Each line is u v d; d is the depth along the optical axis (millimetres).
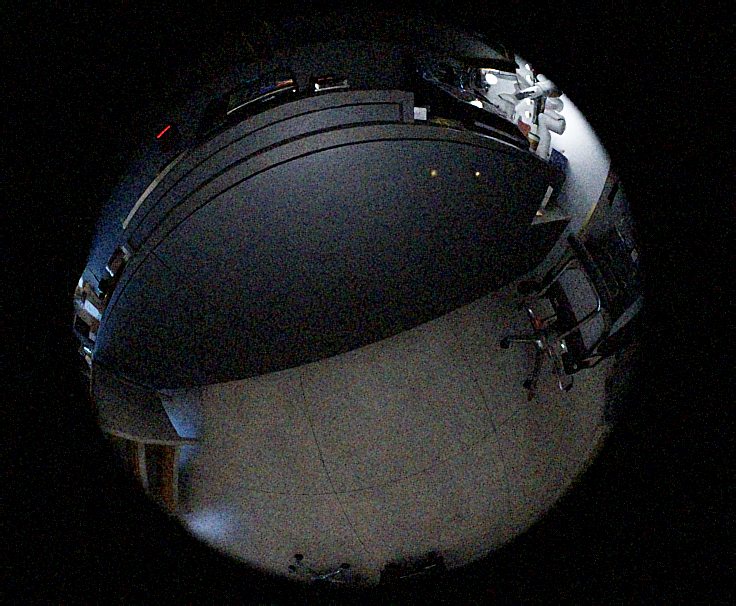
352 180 199
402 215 271
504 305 901
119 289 117
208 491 351
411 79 211
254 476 526
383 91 121
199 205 141
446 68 156
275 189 176
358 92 120
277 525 309
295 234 243
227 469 521
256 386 841
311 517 386
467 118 190
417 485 477
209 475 452
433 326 916
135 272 134
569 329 289
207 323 328
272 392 819
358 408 746
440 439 599
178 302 240
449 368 782
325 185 195
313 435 686
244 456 597
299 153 148
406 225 293
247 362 597
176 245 161
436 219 297
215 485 412
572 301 328
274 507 405
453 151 182
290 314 413
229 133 114
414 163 194
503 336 803
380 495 472
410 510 386
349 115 154
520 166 196
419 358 838
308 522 359
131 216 96
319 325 507
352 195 219
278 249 254
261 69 129
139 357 301
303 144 140
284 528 300
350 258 323
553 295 414
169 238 146
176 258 176
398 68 210
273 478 534
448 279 524
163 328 269
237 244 216
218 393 816
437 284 527
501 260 550
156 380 533
